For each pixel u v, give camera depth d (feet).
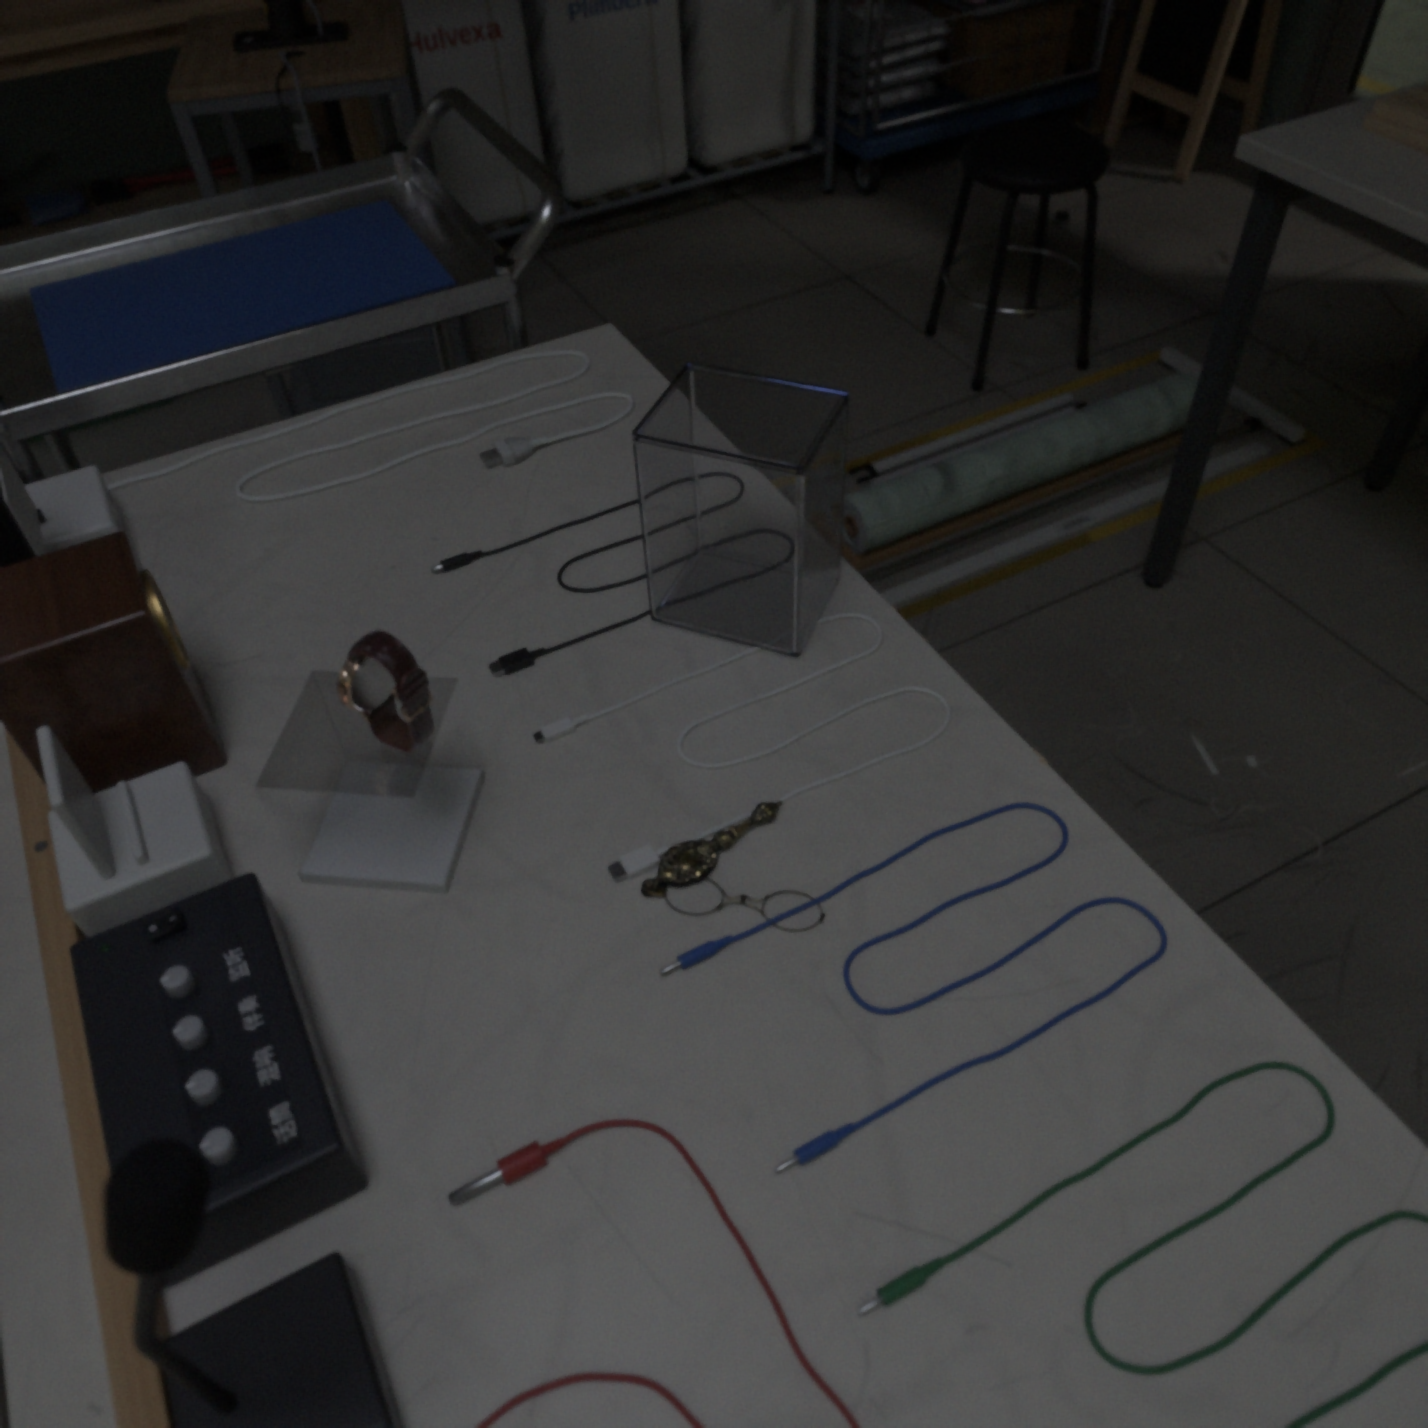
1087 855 2.528
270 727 2.887
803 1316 1.924
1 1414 1.886
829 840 2.583
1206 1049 2.214
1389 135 4.979
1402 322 8.733
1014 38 10.356
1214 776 5.859
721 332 9.043
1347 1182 2.036
